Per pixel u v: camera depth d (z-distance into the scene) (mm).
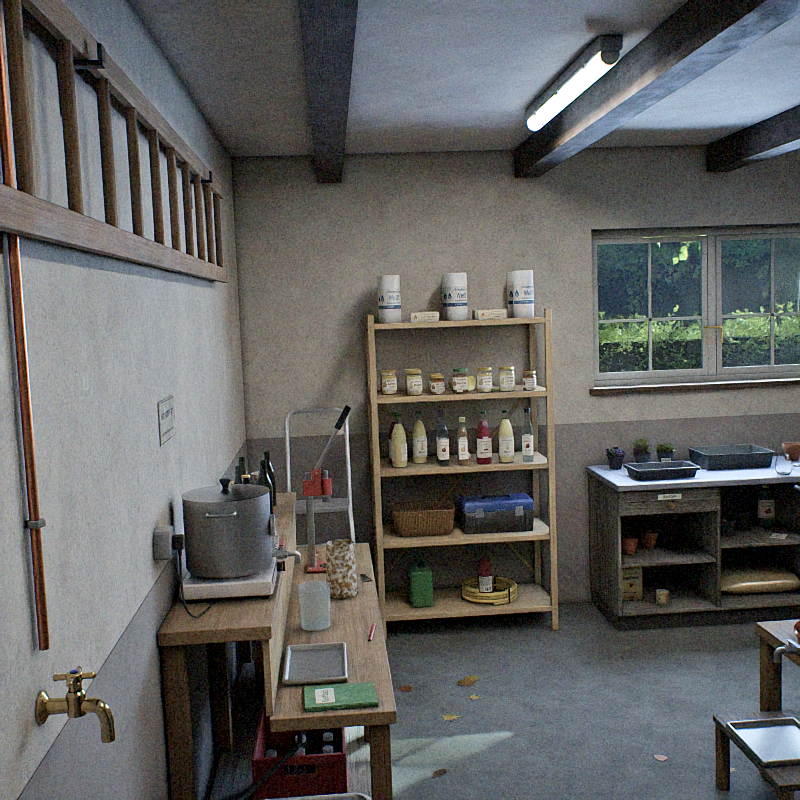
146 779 2362
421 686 4501
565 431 5564
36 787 1533
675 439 5620
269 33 2942
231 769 3419
